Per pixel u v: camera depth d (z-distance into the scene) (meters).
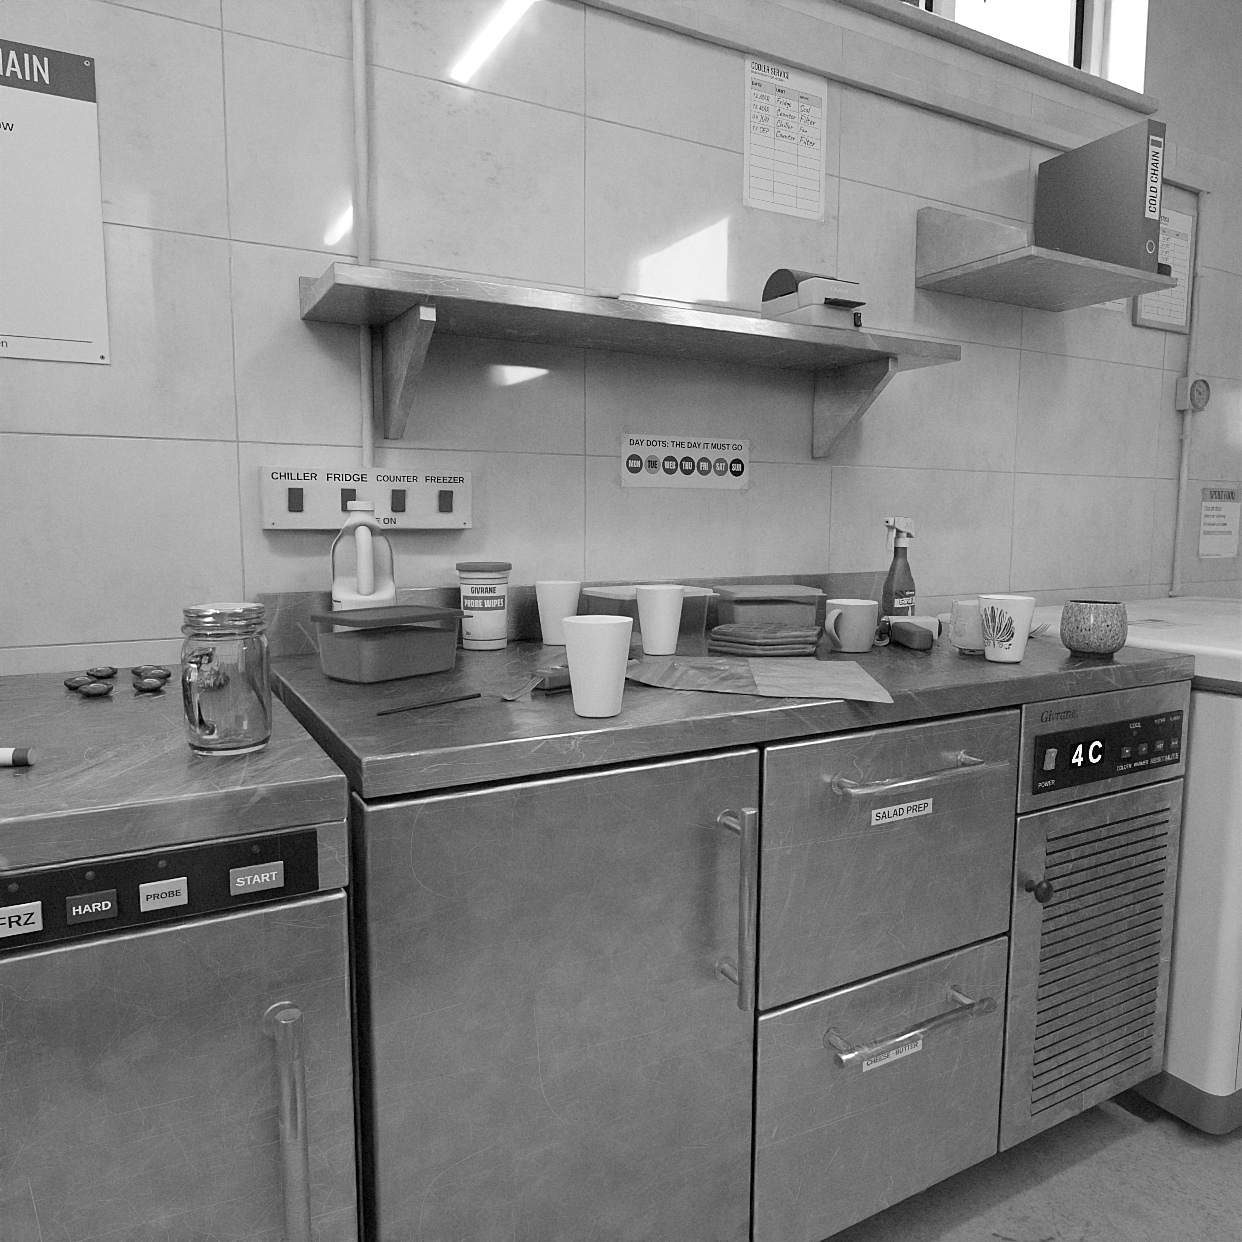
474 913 0.922
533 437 1.653
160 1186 0.754
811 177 1.896
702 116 1.759
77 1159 0.722
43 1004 0.700
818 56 1.849
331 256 1.455
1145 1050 1.555
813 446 1.961
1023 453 2.298
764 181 1.840
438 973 0.909
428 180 1.518
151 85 1.314
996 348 2.215
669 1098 1.066
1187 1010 1.587
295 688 1.185
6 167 1.237
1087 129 2.301
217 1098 0.770
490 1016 0.942
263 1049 0.785
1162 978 1.558
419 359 1.377
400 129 1.488
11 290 1.253
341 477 1.462
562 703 1.098
